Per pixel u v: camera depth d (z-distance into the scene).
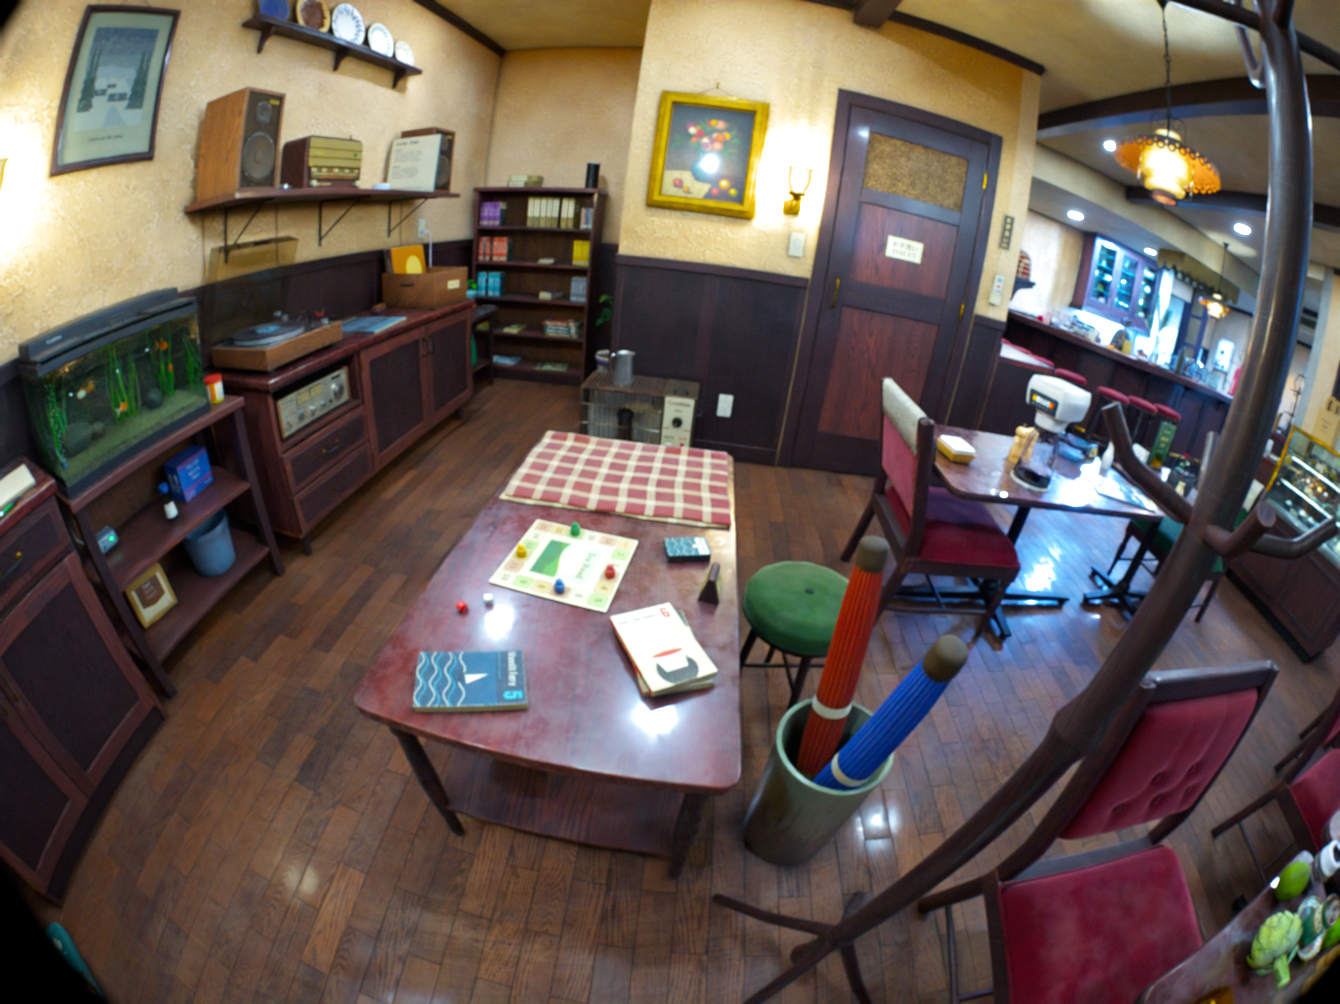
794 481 2.741
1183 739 0.449
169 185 0.866
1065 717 0.288
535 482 1.267
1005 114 1.999
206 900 0.386
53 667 0.359
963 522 1.666
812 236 2.376
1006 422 2.736
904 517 1.742
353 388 1.802
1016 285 2.423
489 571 0.941
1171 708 0.461
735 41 1.973
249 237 1.359
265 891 0.509
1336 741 0.477
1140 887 0.418
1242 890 0.401
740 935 0.733
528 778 0.897
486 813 0.796
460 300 2.623
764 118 2.115
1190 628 1.665
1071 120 2.187
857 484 2.798
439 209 2.831
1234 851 0.557
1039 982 0.332
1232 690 0.448
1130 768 0.468
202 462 1.163
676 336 2.614
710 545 1.132
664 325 2.593
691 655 0.786
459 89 2.578
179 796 0.578
